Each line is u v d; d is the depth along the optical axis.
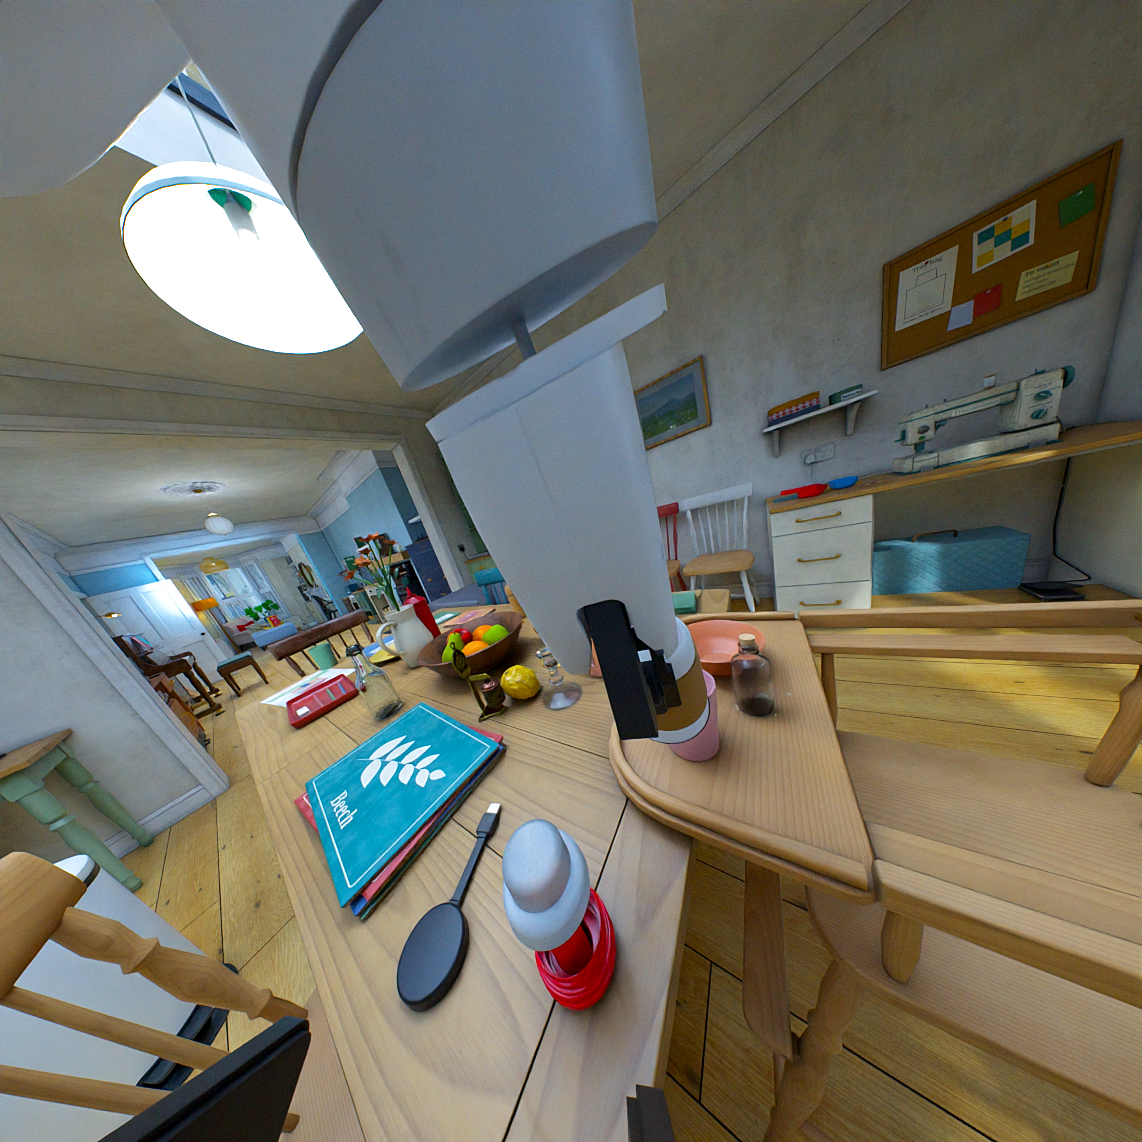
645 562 0.071
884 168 1.217
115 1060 0.617
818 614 0.450
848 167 1.262
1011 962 0.242
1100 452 1.126
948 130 1.112
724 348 1.717
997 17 0.987
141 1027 0.290
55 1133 0.563
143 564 4.694
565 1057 0.169
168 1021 0.692
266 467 3.619
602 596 0.078
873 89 1.161
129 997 0.652
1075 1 0.916
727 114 1.289
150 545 4.764
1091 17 0.913
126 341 1.436
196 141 1.005
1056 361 1.177
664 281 1.744
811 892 0.314
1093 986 0.132
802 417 1.519
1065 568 1.296
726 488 1.993
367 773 0.436
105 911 0.667
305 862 0.346
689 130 1.306
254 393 2.039
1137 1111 0.179
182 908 1.107
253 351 1.726
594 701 0.475
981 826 0.324
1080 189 1.021
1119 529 1.086
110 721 1.503
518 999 0.196
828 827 0.214
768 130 1.335
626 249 0.063
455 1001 0.203
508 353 2.461
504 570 0.078
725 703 0.355
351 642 4.973
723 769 0.279
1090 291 1.081
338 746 0.575
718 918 0.680
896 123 1.163
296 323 0.740
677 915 0.212
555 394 0.052
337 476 4.504
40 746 1.203
